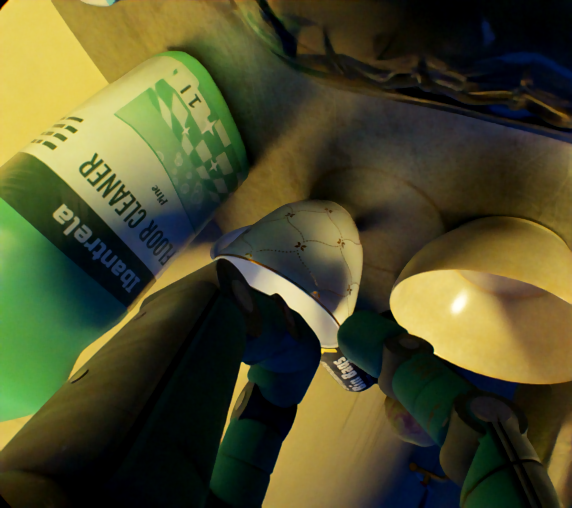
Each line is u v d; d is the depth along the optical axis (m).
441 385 0.084
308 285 0.156
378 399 0.822
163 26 0.170
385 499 1.048
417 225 0.193
